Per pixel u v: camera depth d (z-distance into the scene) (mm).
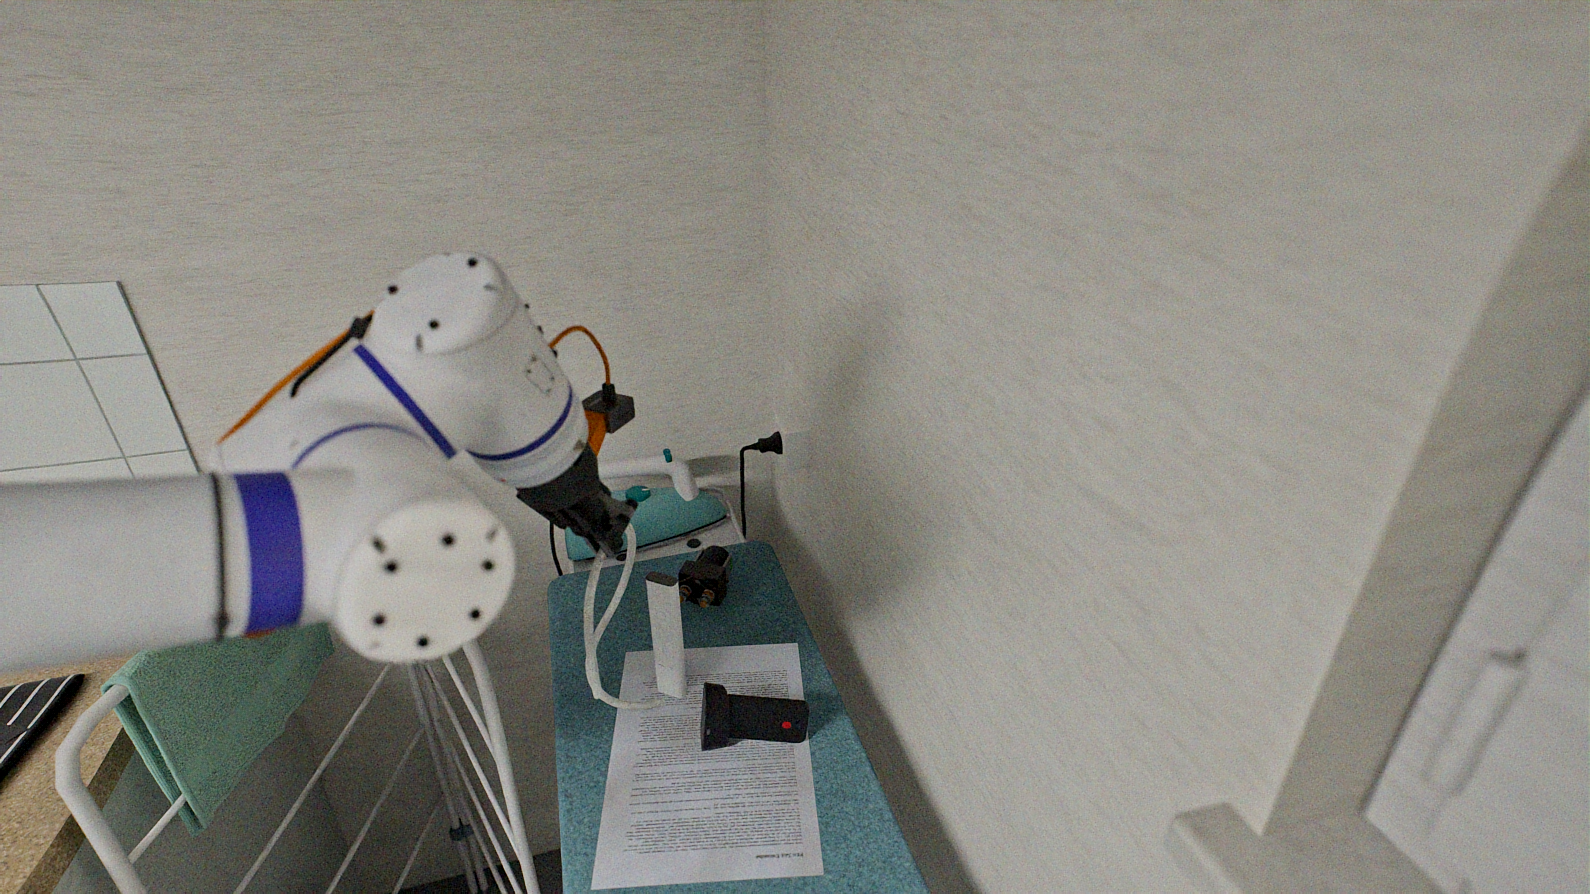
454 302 588
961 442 797
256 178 1162
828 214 1077
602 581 1283
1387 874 482
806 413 1308
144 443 1276
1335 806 505
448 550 471
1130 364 548
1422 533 403
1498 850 420
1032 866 787
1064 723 693
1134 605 580
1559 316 356
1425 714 462
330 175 1183
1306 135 406
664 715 1052
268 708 1110
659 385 1459
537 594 1595
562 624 1201
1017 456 701
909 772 1082
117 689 905
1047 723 719
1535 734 395
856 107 939
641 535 1375
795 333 1305
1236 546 483
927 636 952
